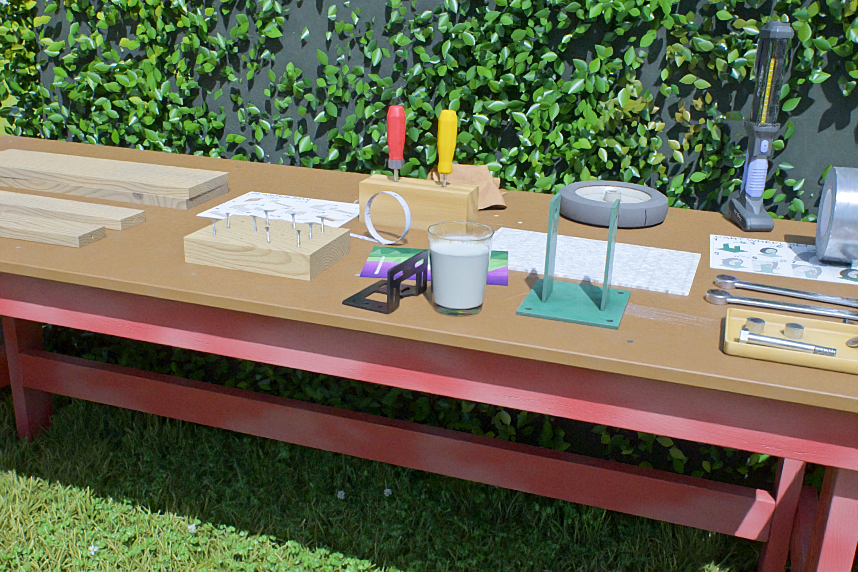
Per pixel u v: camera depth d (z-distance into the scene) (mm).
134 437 2186
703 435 1054
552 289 1209
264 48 1951
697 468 1931
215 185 1639
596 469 1734
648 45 1638
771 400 1014
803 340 1077
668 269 1320
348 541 1843
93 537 1834
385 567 1815
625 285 1253
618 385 1069
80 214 1446
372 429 1875
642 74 1713
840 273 1341
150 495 1940
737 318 1134
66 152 1984
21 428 2216
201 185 1593
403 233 1381
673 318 1143
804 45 1588
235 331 1227
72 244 1338
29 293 1328
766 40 1485
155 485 2009
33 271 1259
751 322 1092
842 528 1074
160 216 1517
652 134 1741
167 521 1871
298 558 1773
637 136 1724
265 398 1961
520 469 1789
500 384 1120
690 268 1328
